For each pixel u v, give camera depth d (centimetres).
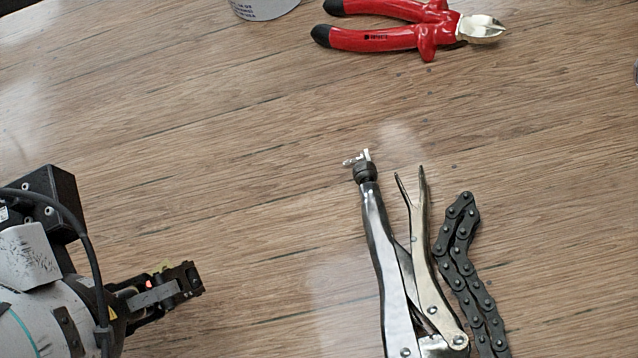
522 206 63.1
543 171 64.1
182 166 75.1
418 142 68.9
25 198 52.4
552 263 60.0
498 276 60.8
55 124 83.1
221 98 77.9
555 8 71.9
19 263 43.8
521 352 57.2
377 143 70.1
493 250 62.0
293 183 70.5
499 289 60.2
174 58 82.6
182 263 59.7
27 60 90.0
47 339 42.3
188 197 73.1
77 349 44.9
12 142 83.8
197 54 81.9
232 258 68.5
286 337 63.4
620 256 58.5
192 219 71.7
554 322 57.6
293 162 71.7
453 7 75.4
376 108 72.0
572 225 61.0
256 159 73.0
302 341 62.8
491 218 63.4
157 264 70.4
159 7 87.5
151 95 80.9
